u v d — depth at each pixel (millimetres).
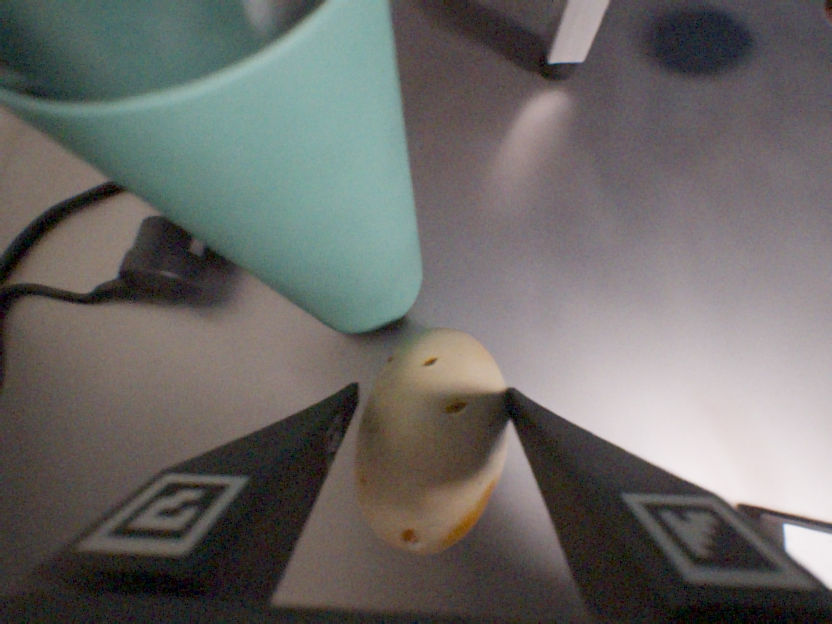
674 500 60
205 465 69
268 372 181
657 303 181
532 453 100
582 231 196
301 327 188
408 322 185
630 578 51
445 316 185
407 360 129
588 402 167
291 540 74
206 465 69
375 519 115
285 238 74
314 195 66
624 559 52
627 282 185
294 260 85
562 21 196
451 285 190
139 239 170
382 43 59
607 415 165
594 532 62
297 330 187
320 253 85
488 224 201
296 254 82
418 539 111
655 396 167
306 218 71
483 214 203
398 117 78
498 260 193
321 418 97
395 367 130
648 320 178
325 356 182
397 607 146
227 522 55
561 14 194
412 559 152
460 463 110
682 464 157
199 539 51
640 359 172
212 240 76
